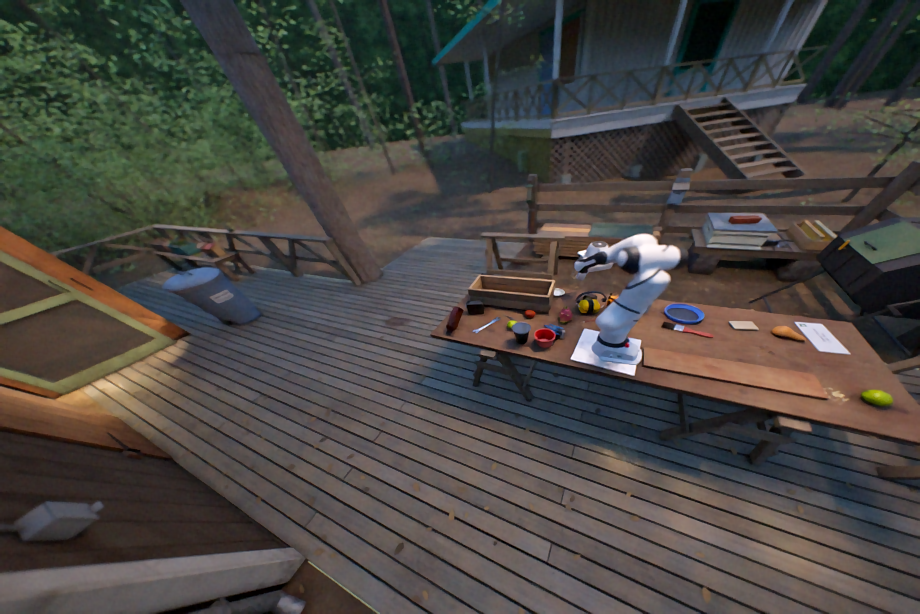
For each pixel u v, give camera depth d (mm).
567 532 1327
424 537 1372
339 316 3088
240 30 1866
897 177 2358
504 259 3339
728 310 1513
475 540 1341
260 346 2791
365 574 1283
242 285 4034
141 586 778
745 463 1482
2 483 934
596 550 1263
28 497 924
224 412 2152
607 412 1806
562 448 1650
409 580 1250
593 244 1299
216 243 4257
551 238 2670
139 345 2771
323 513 1507
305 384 2299
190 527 1183
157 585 812
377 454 1744
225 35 1836
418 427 1865
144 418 2189
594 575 1198
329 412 2044
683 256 888
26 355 2297
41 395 2546
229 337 2981
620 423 1736
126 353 2710
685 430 1438
